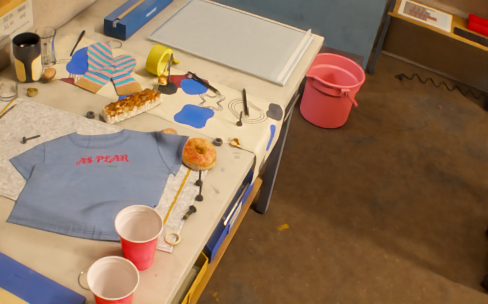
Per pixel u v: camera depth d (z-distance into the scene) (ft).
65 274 3.545
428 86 11.686
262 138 4.880
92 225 3.865
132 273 3.270
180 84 5.299
